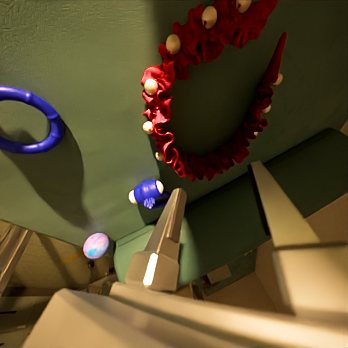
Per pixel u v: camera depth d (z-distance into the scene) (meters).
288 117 0.181
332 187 0.208
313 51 0.129
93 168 0.130
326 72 0.153
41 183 0.120
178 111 0.124
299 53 0.126
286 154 0.229
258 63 0.119
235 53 0.108
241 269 1.178
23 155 0.100
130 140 0.126
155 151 0.143
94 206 0.162
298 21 0.107
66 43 0.073
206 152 0.170
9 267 0.246
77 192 0.140
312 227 0.491
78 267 1.466
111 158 0.130
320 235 0.467
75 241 0.193
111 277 1.352
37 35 0.067
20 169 0.106
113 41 0.079
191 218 0.213
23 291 1.324
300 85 0.152
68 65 0.079
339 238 0.400
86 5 0.066
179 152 0.155
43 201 0.132
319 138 0.227
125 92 0.099
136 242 0.214
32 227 0.148
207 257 0.203
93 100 0.095
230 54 0.107
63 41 0.072
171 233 0.058
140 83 0.099
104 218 0.183
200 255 0.201
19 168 0.105
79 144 0.111
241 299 1.376
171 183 0.185
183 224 0.212
